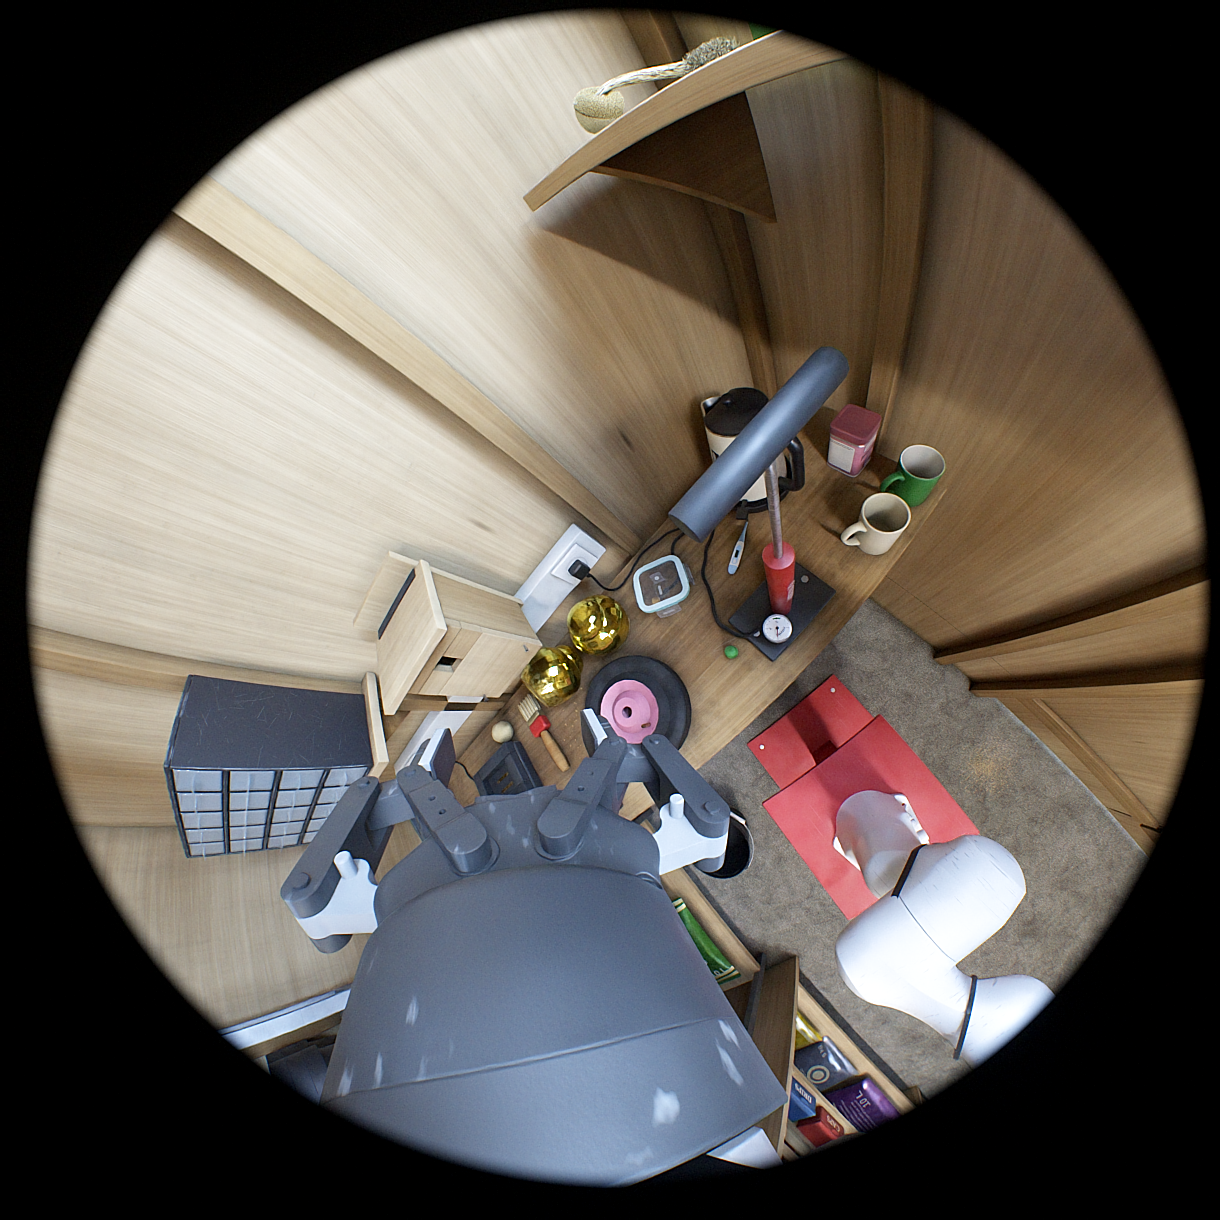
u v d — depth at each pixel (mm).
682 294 405
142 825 268
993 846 174
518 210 226
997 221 106
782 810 559
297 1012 172
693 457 697
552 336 360
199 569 241
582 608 604
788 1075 344
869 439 429
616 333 403
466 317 287
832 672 1143
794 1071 362
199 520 218
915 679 957
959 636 747
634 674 607
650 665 593
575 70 119
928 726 882
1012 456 293
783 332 478
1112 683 266
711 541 649
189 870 305
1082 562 266
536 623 696
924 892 193
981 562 494
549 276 300
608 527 634
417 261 216
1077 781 488
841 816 482
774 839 1049
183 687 256
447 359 309
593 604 610
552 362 386
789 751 1131
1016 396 231
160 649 234
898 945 173
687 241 340
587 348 398
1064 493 244
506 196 208
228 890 350
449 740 142
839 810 498
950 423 354
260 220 96
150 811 279
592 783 95
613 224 283
